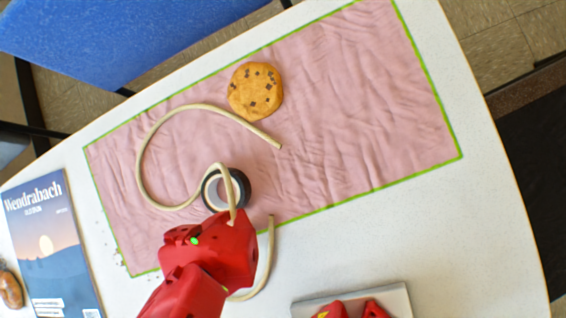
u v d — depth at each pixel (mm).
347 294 331
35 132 689
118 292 412
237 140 355
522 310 291
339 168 329
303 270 346
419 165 310
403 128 312
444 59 299
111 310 418
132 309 408
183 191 375
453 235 306
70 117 1333
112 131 396
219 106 357
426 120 306
